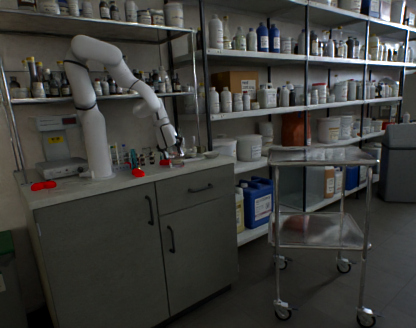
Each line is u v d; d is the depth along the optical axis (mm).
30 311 1796
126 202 1294
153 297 1459
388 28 3525
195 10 2196
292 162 1409
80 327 1250
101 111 1888
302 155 1586
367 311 1499
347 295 1776
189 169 1464
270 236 1621
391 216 2847
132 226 1329
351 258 2171
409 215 2843
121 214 1288
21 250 1726
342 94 2889
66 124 1377
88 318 1266
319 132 2942
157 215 1402
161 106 1408
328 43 2692
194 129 2357
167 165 1533
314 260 2177
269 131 2676
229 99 2008
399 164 3080
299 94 2747
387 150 3140
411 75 4588
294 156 1573
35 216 1079
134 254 1357
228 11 2345
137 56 1978
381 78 4240
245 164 2210
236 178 2730
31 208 1058
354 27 3355
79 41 1121
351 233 1609
